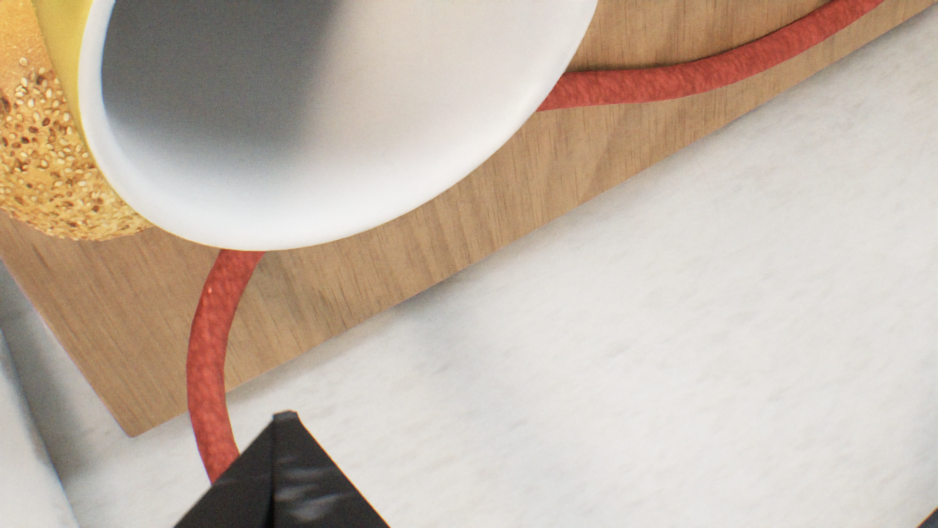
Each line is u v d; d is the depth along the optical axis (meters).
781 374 0.420
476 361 0.430
